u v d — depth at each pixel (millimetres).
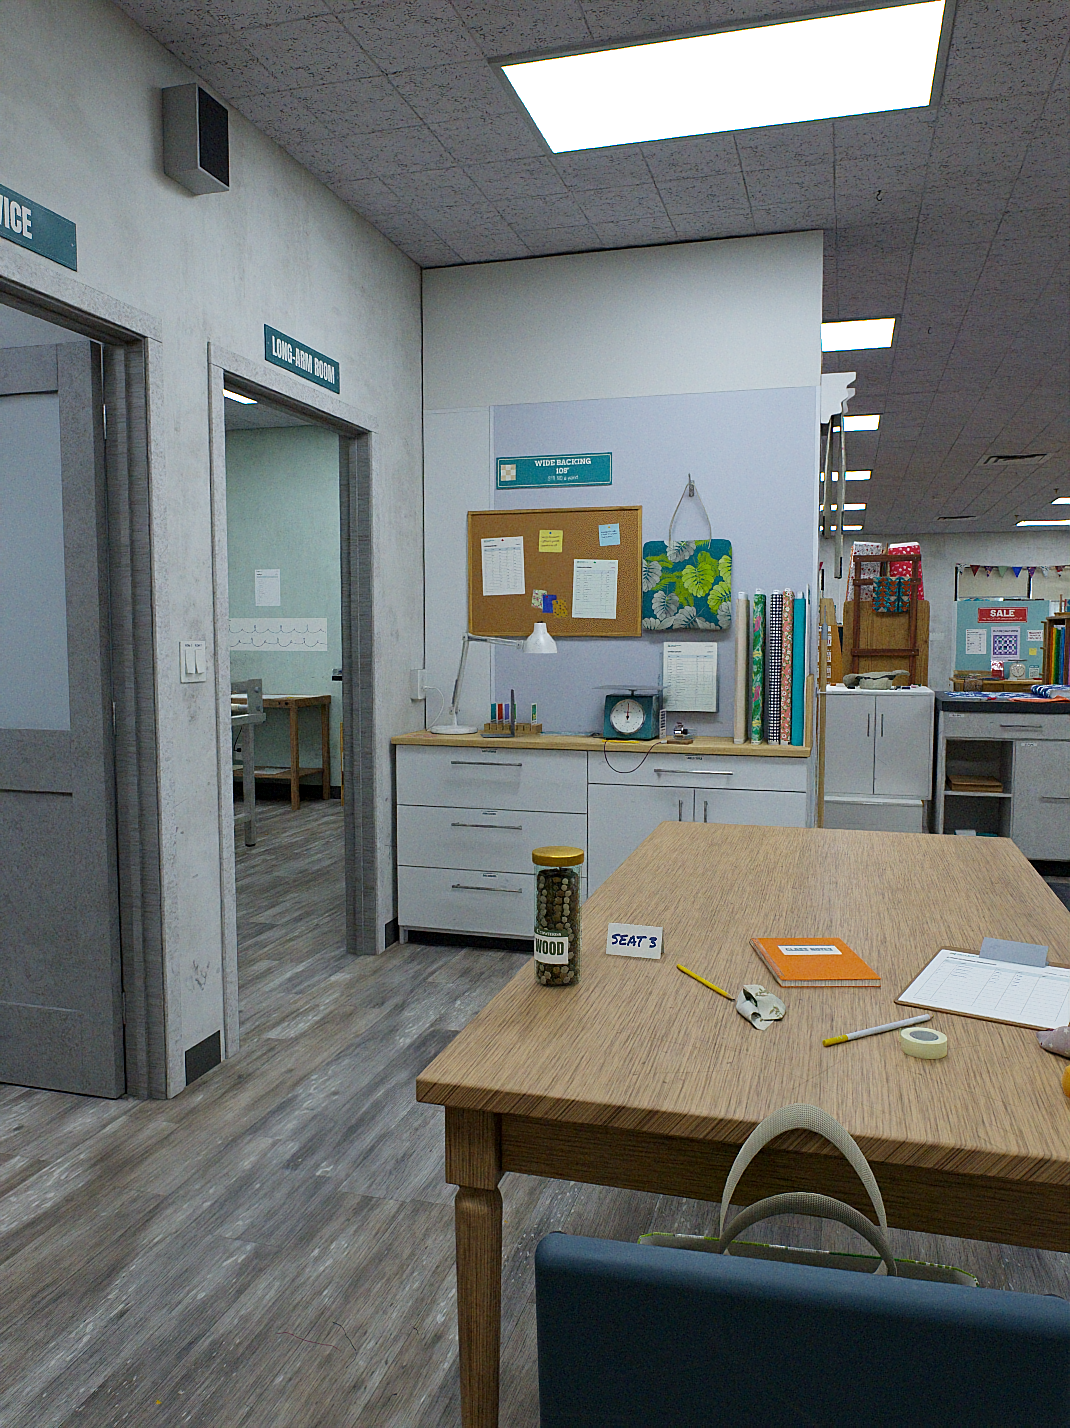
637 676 4306
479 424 4408
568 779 4028
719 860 2399
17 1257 2138
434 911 4225
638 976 1593
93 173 2510
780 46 2734
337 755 7987
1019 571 16130
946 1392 752
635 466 4242
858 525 15166
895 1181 1132
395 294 4193
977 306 4956
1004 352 5770
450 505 4471
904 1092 1191
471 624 4469
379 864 4139
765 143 3299
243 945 4275
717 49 2749
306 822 7026
